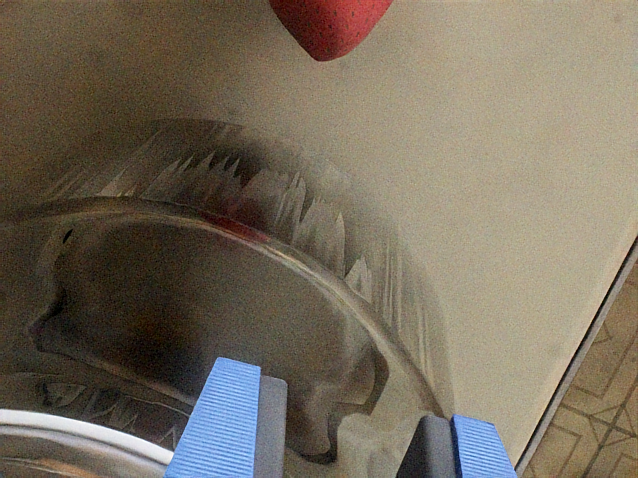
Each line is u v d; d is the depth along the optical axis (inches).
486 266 8.61
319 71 8.30
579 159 8.35
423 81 8.27
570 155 8.34
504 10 8.10
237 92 8.38
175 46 8.32
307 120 8.40
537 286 8.62
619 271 8.68
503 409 8.91
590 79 8.19
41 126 8.55
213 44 8.30
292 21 7.38
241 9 8.22
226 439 2.84
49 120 8.53
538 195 8.44
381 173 8.47
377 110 8.35
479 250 8.58
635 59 8.13
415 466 3.12
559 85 8.21
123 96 8.45
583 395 44.52
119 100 8.46
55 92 8.47
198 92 8.40
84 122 8.52
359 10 7.25
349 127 8.40
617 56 8.13
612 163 8.34
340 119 8.38
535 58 8.17
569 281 8.60
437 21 8.15
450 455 3.06
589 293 8.61
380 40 8.21
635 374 44.15
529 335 8.73
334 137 8.42
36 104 8.51
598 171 8.36
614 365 44.11
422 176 8.46
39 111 8.52
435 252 8.61
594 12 8.06
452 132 8.35
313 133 8.43
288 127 8.43
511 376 8.83
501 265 8.60
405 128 8.37
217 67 8.34
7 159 8.63
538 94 8.24
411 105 8.32
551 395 8.91
